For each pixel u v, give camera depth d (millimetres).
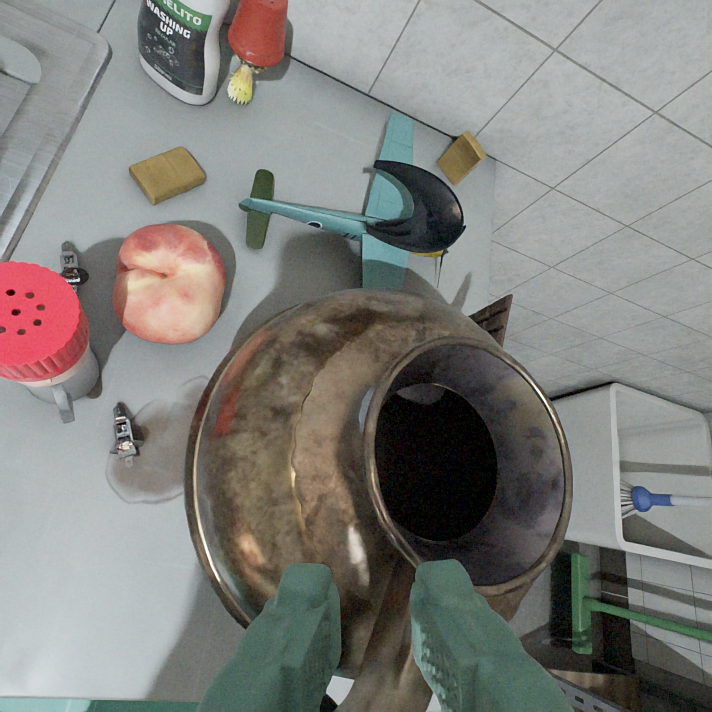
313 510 208
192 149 447
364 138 538
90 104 419
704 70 470
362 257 448
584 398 1328
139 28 410
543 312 991
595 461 1233
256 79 501
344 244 485
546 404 231
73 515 329
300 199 479
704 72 472
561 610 1410
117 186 407
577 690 1087
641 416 1431
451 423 390
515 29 461
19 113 393
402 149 472
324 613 131
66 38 425
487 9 448
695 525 1316
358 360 237
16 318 231
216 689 103
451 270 534
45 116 397
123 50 447
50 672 301
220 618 347
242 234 442
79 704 397
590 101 520
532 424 237
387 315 256
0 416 328
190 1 360
